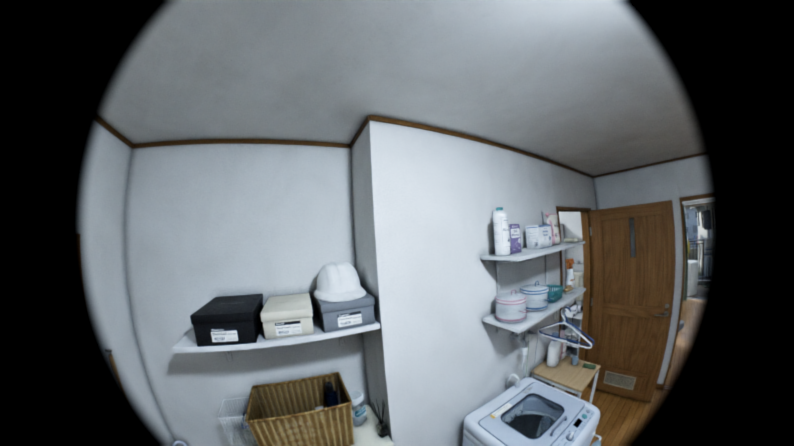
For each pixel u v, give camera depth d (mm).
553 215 1283
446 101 828
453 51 554
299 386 942
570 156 1459
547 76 623
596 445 575
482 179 1177
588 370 1077
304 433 702
